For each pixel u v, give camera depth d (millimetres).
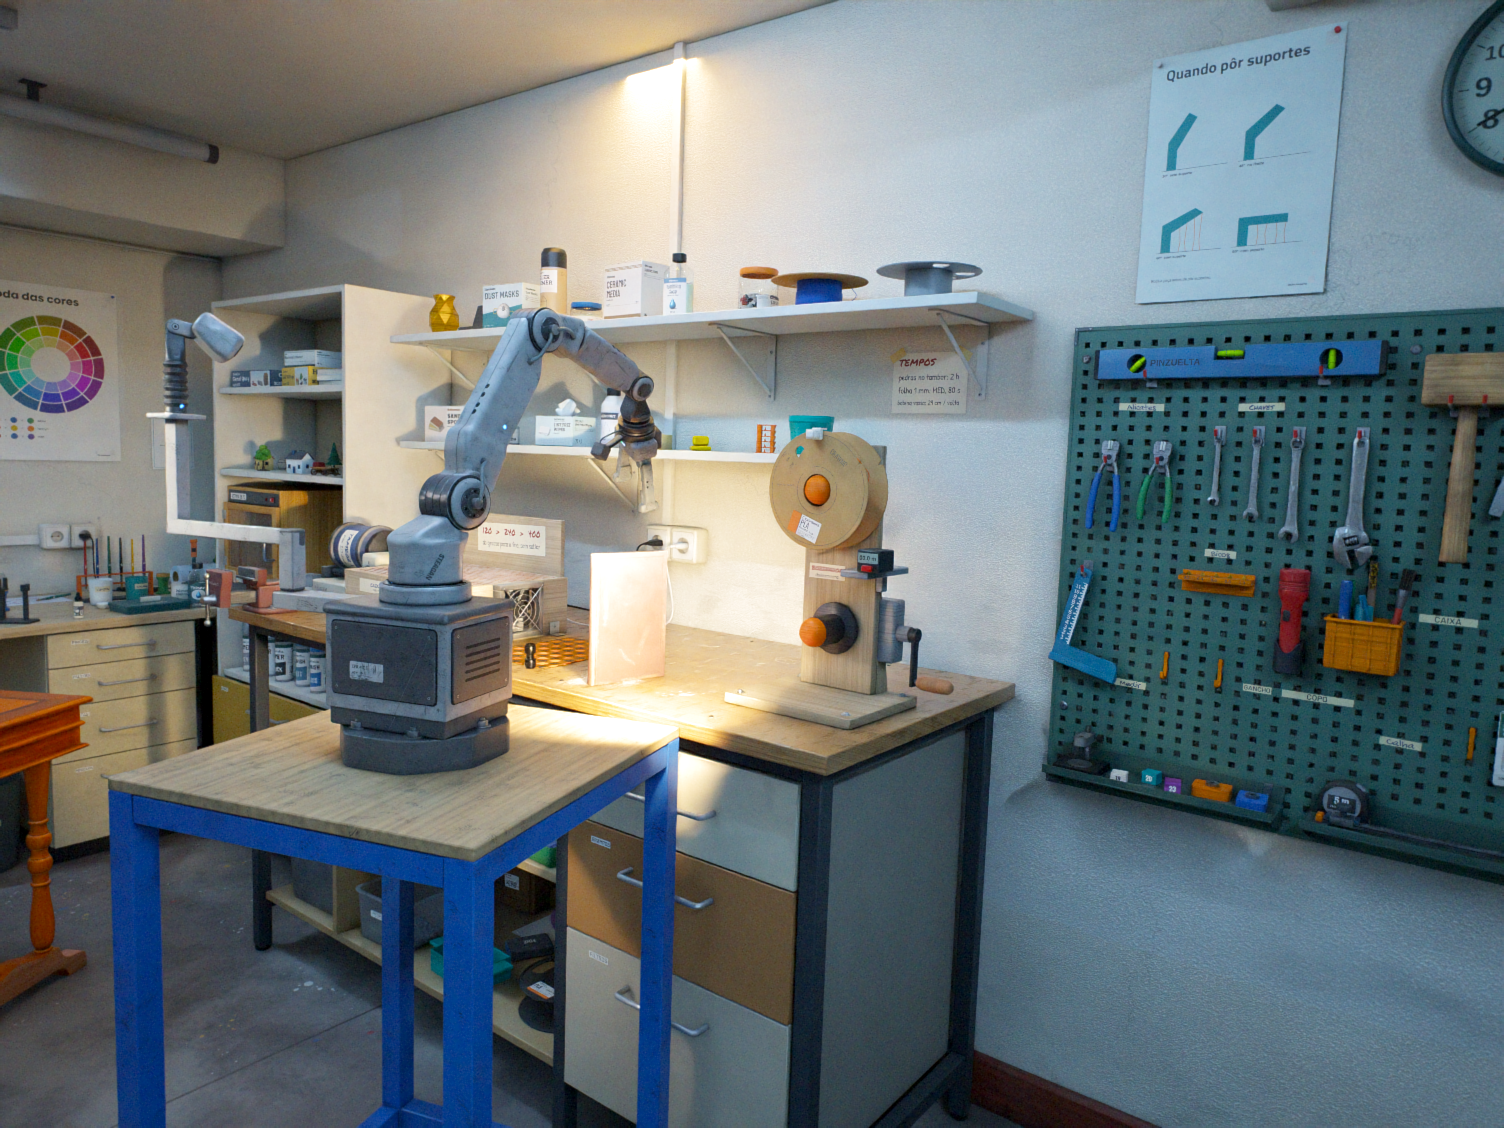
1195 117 1745
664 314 2294
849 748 1505
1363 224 1607
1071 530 1901
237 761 1361
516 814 1201
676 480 2530
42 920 2398
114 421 3658
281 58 2616
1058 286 1912
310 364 3017
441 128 3022
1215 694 1762
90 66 2721
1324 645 1603
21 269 3399
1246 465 1711
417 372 2964
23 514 3466
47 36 2523
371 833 1142
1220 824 1791
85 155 3098
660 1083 1629
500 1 2236
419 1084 2111
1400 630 1552
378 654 1345
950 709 1763
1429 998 1613
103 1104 2014
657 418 2557
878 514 1707
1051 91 1898
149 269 3708
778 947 1569
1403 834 1536
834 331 2221
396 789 1273
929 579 2114
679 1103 1720
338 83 2786
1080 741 1838
